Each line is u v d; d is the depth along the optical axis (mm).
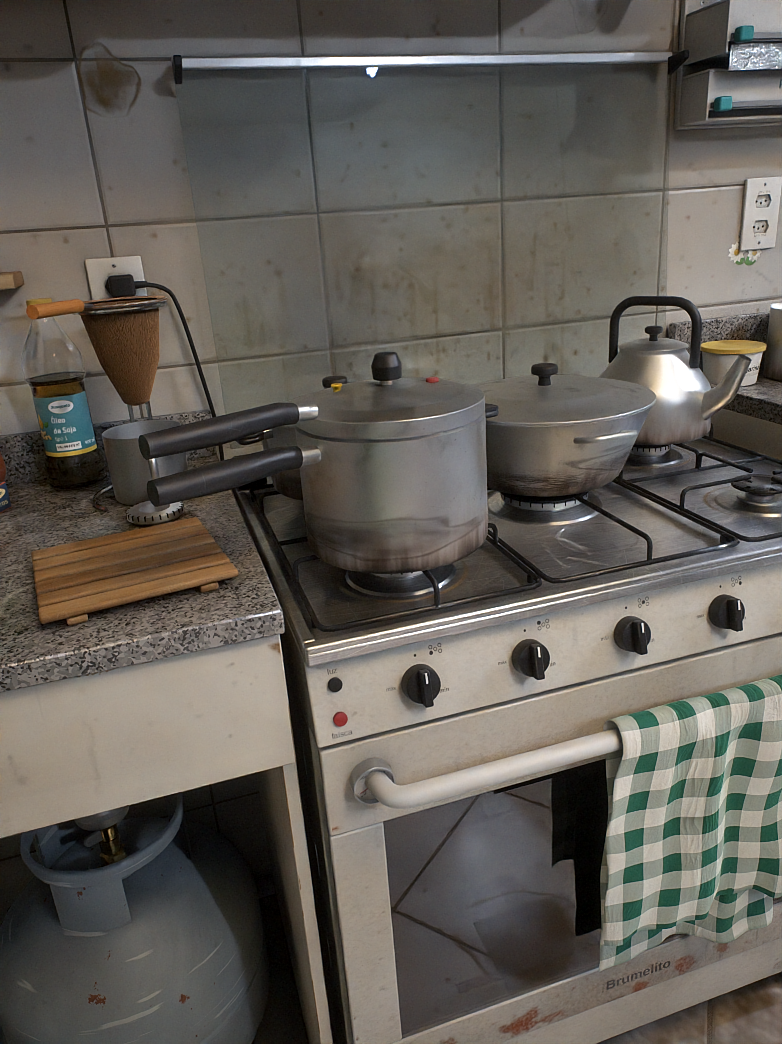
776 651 910
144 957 976
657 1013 1088
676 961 1043
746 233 1387
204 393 1196
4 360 1097
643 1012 1078
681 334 1388
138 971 967
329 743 755
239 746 746
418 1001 918
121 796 724
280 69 1086
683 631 859
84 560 812
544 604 791
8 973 993
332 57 1075
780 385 1319
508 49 1170
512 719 820
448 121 1177
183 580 739
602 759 883
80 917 973
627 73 1237
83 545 843
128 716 700
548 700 827
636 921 890
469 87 1170
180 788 741
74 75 1015
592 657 830
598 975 1002
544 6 1166
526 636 805
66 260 1081
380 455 731
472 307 1283
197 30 1041
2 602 758
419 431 727
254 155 1110
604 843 929
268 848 1423
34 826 707
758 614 886
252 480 712
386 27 1110
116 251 1096
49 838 1083
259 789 1370
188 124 1045
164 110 1059
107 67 1023
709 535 923
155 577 754
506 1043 1008
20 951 1000
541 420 887
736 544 867
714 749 832
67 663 659
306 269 1183
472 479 781
